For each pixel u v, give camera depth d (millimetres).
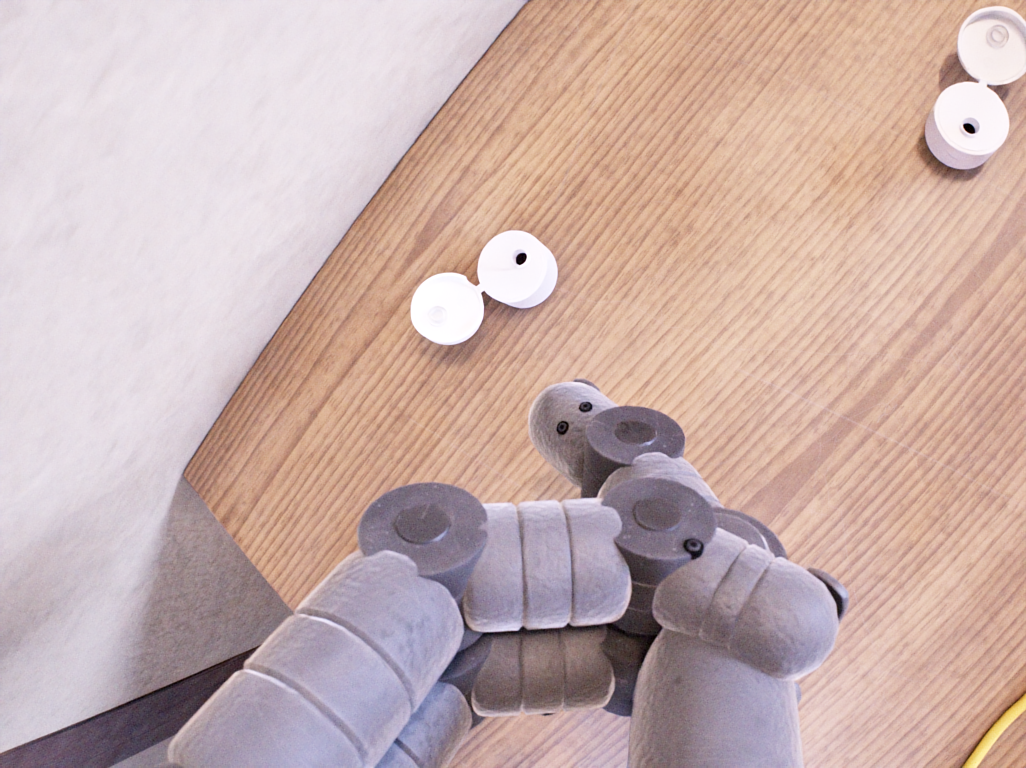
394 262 297
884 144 231
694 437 252
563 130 273
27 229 179
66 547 297
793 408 240
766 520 241
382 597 101
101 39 157
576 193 270
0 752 369
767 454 242
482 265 263
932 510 221
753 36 248
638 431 161
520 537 114
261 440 318
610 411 168
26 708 362
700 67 255
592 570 111
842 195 236
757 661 102
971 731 210
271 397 317
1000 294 215
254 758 78
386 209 300
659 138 260
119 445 282
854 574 230
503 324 279
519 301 260
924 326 225
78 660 378
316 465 307
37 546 278
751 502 244
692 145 255
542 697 128
